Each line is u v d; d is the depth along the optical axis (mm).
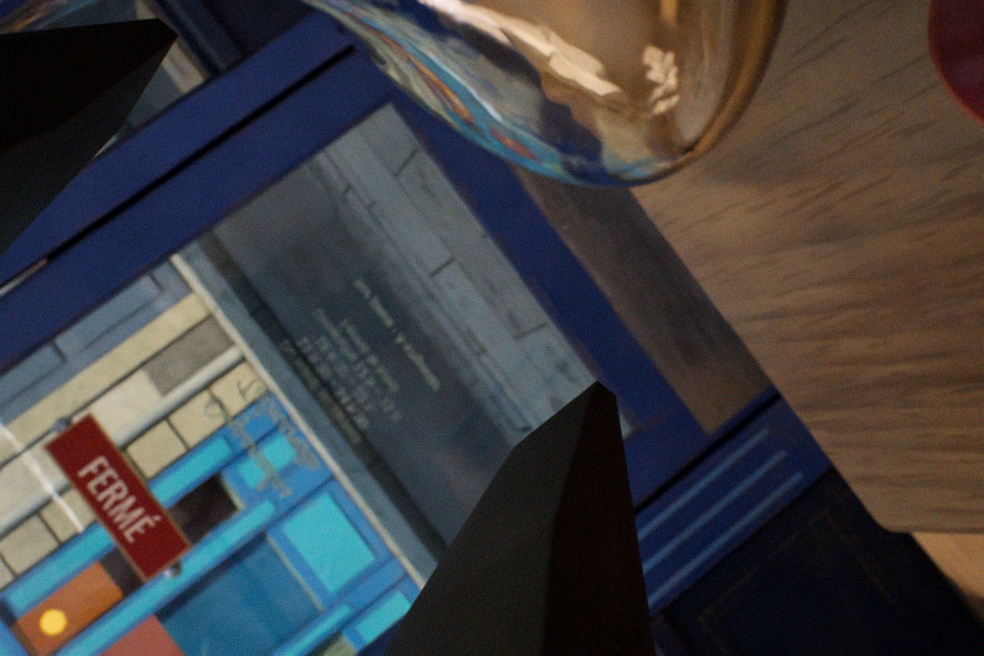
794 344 433
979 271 334
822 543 3348
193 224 3154
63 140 88
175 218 3149
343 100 3244
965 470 396
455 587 96
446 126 3282
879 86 321
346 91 3247
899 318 375
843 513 3365
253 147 3196
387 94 3264
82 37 90
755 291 432
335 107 3239
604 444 97
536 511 92
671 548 3254
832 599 3339
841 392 427
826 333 412
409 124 3283
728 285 444
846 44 321
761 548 3320
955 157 315
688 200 431
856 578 3355
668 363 3322
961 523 418
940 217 333
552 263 3296
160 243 3137
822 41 328
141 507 3016
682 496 3272
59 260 3095
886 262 363
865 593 3355
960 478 401
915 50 304
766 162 380
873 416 420
